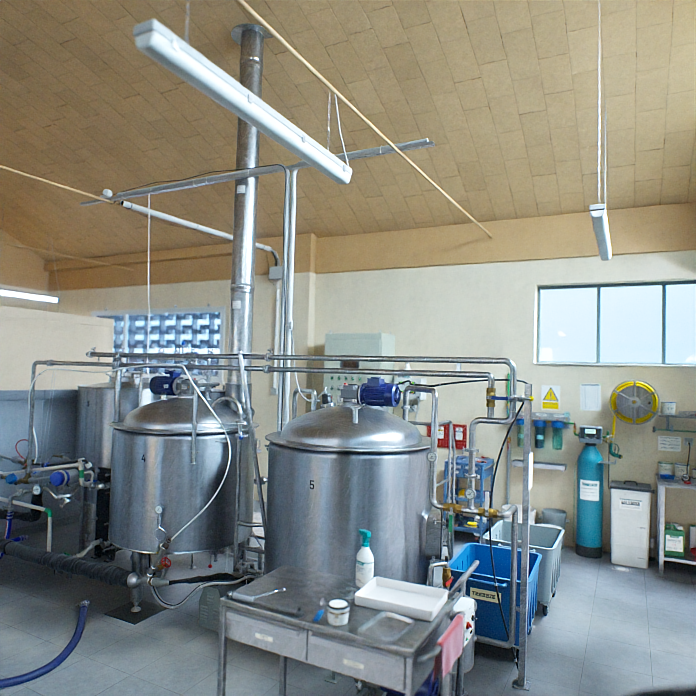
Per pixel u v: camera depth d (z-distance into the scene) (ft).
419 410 22.873
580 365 20.131
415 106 17.679
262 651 11.827
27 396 19.227
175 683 10.490
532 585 12.170
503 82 16.195
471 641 9.937
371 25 15.119
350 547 10.888
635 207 19.540
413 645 6.644
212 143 21.246
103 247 30.866
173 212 26.315
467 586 11.915
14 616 13.019
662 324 19.399
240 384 15.256
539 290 21.374
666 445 18.740
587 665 11.588
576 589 15.843
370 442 11.286
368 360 11.690
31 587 14.771
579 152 18.024
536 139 17.930
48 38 17.202
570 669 11.413
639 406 18.662
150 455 13.370
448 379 22.373
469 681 10.877
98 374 21.917
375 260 23.996
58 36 17.067
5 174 26.075
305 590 8.243
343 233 24.777
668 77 14.991
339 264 24.803
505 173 19.558
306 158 9.283
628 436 19.300
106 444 18.579
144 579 12.734
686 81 14.988
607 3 13.399
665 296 19.397
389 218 23.152
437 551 11.835
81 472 16.029
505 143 18.355
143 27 6.138
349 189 22.140
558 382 20.450
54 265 31.360
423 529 11.765
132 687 10.300
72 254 32.445
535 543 15.816
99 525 17.381
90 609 13.573
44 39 17.266
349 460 10.954
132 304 30.872
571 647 12.367
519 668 10.772
